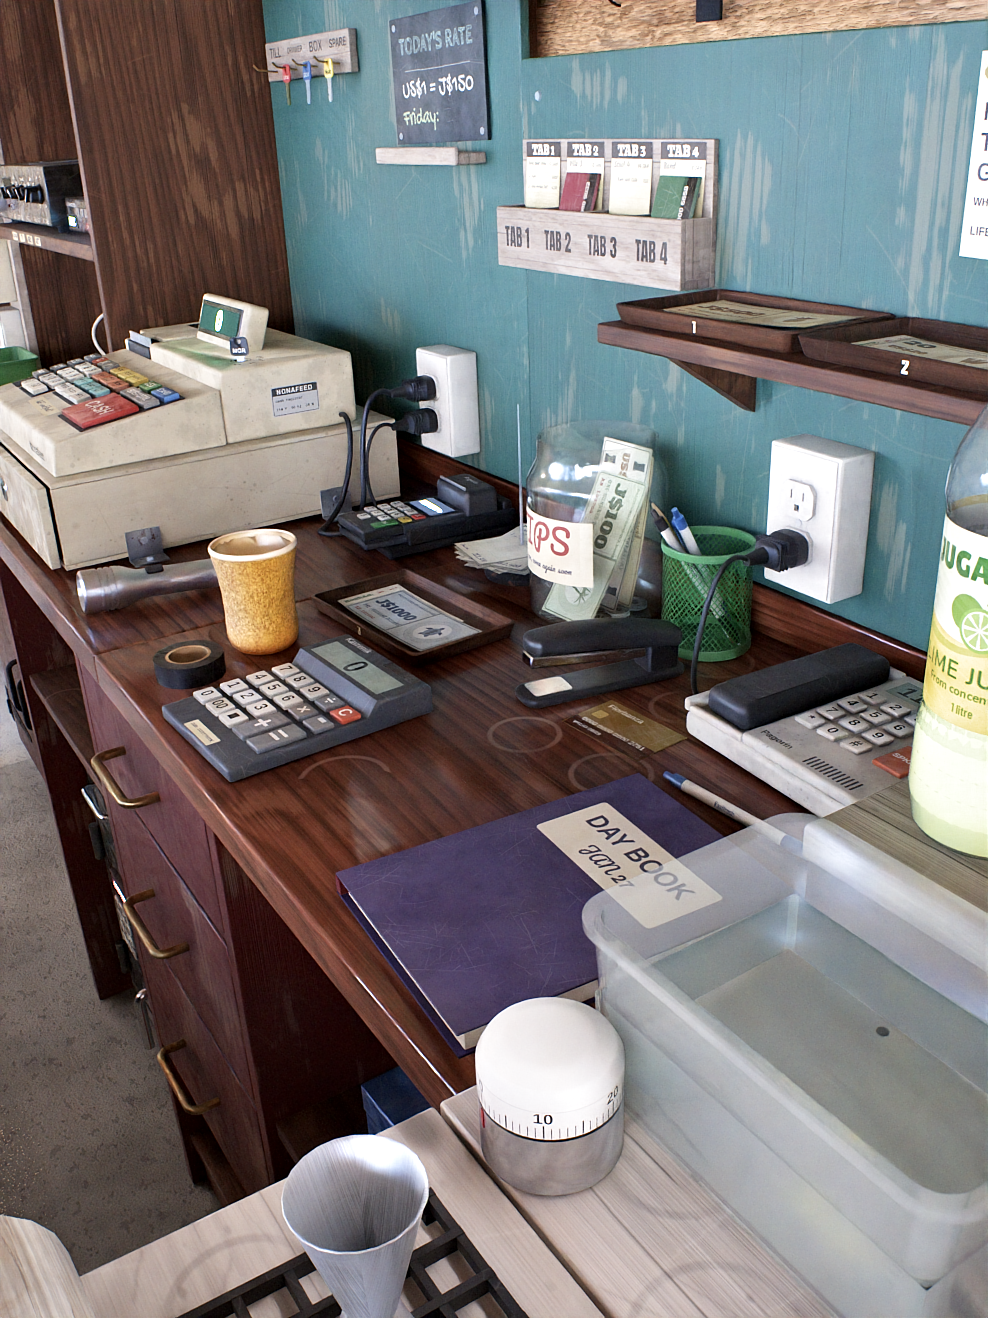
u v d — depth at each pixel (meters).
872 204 0.851
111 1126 1.742
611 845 0.754
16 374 2.152
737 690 0.875
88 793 1.645
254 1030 1.058
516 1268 0.453
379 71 1.384
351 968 0.683
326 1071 1.124
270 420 1.379
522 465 1.349
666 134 1.011
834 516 0.914
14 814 2.556
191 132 1.637
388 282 1.503
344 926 0.717
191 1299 0.445
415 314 1.466
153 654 1.093
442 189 1.337
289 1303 0.442
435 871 0.736
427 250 1.401
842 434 0.936
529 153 1.170
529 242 1.155
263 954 1.034
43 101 2.179
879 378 0.729
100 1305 0.443
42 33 2.137
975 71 0.753
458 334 1.392
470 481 1.353
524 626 1.117
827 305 0.896
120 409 1.300
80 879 1.900
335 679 0.974
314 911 0.731
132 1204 1.611
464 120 1.254
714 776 0.858
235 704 0.960
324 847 0.795
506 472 1.383
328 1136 1.092
